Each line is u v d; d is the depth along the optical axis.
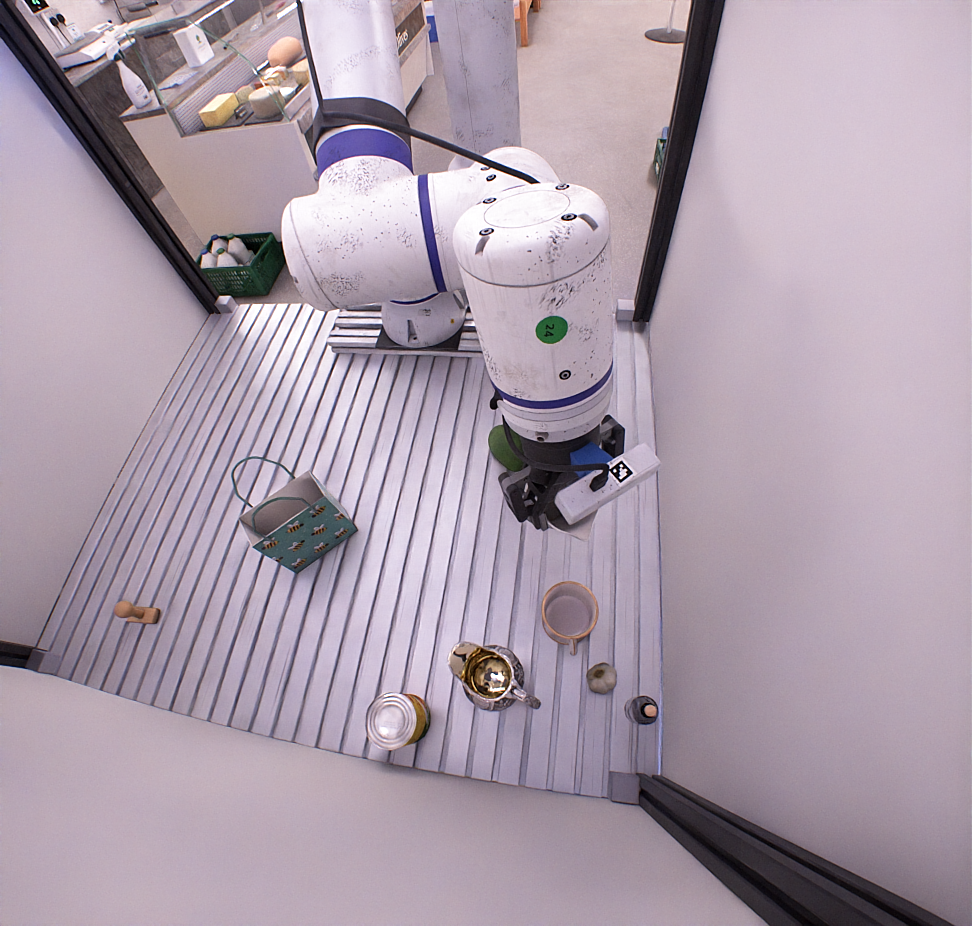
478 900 0.248
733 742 0.415
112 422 0.974
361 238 0.348
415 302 0.941
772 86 0.399
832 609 0.288
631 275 2.241
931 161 0.205
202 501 0.941
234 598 0.831
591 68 3.619
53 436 0.838
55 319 0.817
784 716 0.330
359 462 0.951
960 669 0.178
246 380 1.099
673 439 0.772
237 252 2.376
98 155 0.835
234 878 0.220
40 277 0.775
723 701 0.454
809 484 0.333
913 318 0.226
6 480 0.752
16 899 0.152
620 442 0.466
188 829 0.270
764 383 0.426
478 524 0.869
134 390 1.025
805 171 0.345
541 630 0.756
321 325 1.180
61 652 0.804
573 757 0.660
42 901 0.155
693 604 0.591
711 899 0.276
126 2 2.986
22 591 0.788
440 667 0.742
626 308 1.046
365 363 1.088
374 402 1.024
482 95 0.637
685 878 0.316
